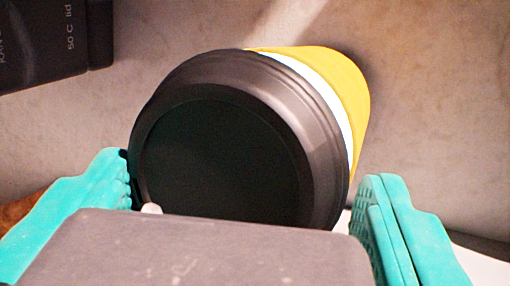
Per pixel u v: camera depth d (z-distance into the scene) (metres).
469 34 0.163
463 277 0.089
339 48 0.185
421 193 0.201
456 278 0.088
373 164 0.204
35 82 0.188
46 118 0.280
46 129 0.285
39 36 0.181
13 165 0.318
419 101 0.182
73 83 0.256
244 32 0.199
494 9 0.157
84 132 0.272
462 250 0.188
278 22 0.190
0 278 0.081
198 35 0.209
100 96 0.252
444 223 0.203
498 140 0.177
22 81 0.182
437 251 0.096
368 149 0.201
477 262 0.181
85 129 0.270
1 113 0.296
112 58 0.227
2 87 0.174
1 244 0.090
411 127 0.188
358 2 0.173
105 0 0.207
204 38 0.208
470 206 0.194
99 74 0.245
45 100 0.272
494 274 0.174
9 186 0.333
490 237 0.197
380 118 0.192
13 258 0.086
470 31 0.163
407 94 0.183
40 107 0.277
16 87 0.181
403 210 0.108
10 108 0.289
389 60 0.179
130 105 0.246
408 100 0.184
